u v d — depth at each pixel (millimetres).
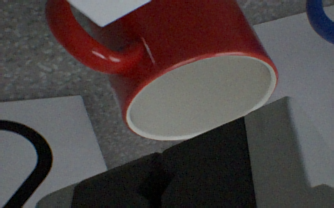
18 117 464
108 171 80
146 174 75
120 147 571
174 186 71
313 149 72
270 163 66
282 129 69
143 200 72
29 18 409
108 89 495
